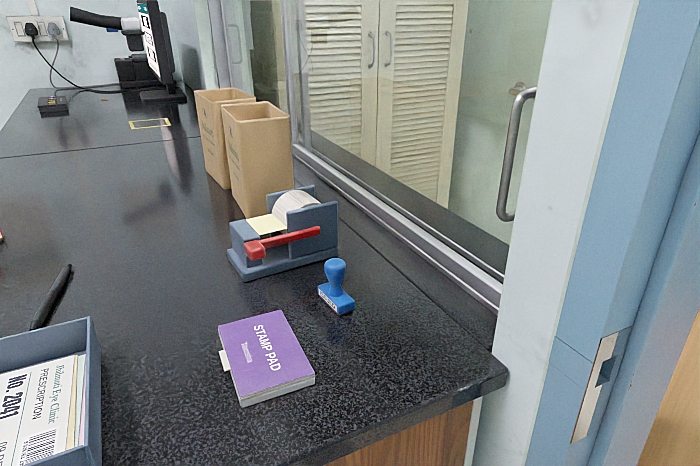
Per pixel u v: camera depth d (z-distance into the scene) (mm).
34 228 739
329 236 633
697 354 680
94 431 353
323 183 921
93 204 826
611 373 383
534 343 422
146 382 440
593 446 430
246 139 698
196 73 1772
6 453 354
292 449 374
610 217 325
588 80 322
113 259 650
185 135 1254
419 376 446
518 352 444
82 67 1956
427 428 453
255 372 430
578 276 359
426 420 428
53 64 1873
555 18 335
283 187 757
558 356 395
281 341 469
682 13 261
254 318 504
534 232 394
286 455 369
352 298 563
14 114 1475
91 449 330
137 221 762
